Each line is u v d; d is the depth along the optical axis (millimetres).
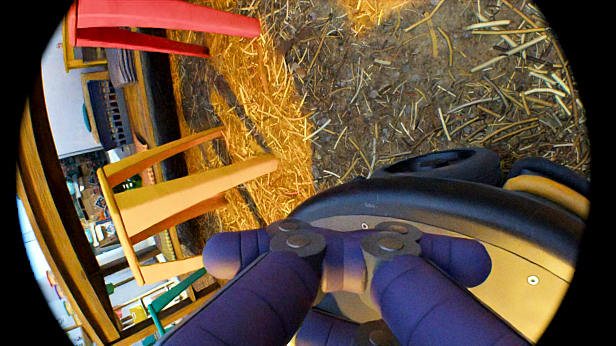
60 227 903
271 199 842
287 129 682
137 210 552
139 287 3713
